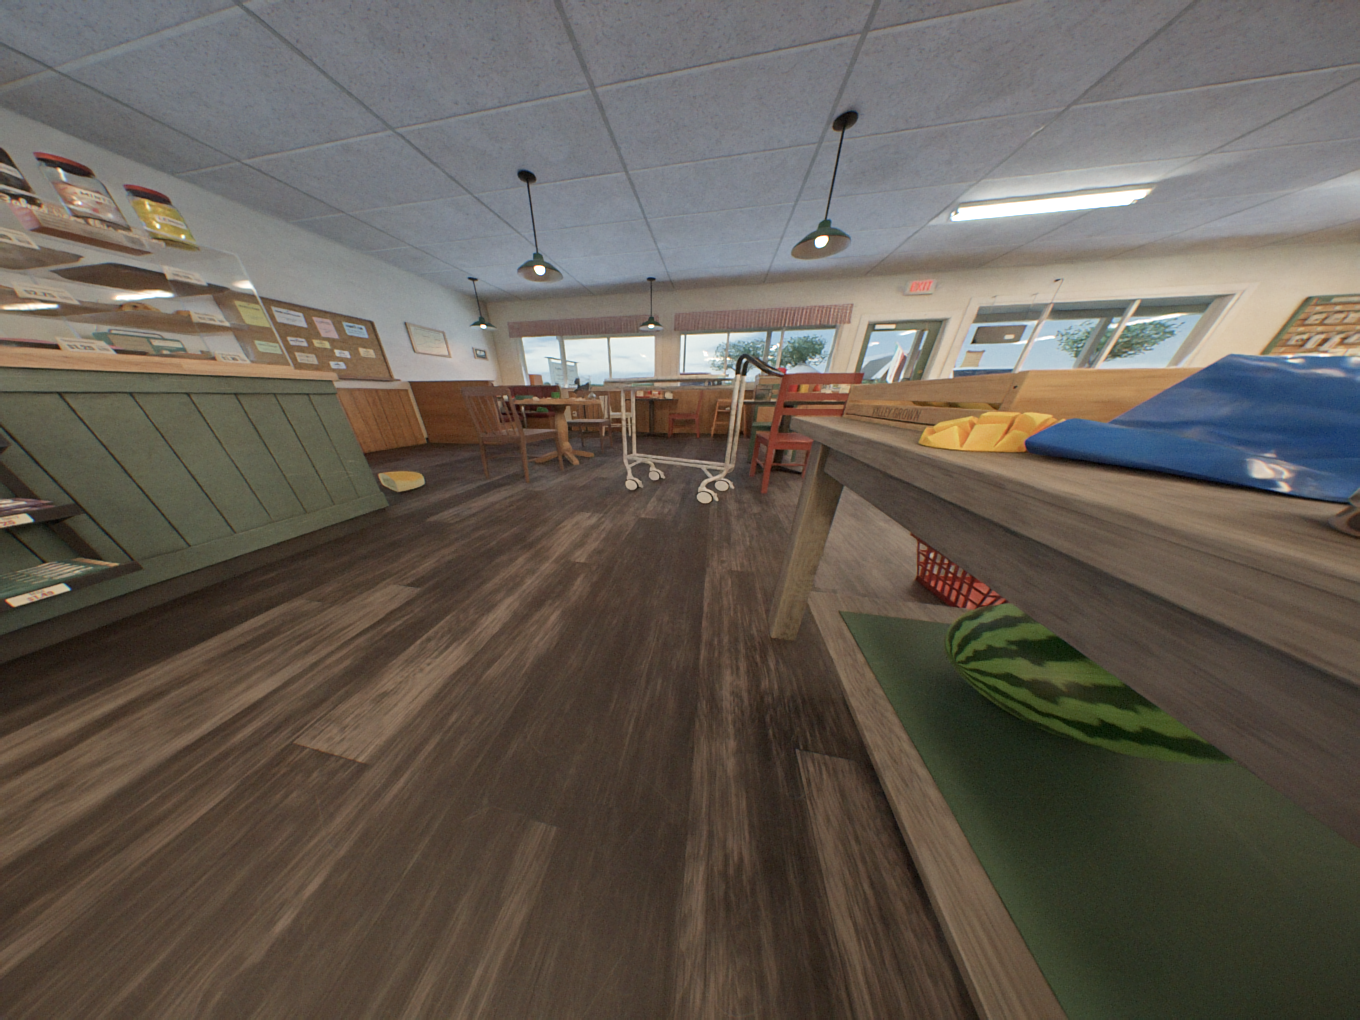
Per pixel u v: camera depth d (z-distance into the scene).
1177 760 0.348
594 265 3.573
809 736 0.568
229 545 1.040
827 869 0.408
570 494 1.973
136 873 0.406
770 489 2.071
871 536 1.376
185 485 0.949
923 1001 0.319
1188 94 1.556
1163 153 1.934
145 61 1.394
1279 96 1.567
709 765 0.524
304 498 1.231
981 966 0.262
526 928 0.363
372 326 3.386
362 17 1.234
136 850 0.427
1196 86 1.515
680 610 0.903
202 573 1.006
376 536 1.385
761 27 1.270
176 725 0.589
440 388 3.806
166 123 1.710
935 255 3.334
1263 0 1.186
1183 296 3.463
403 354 3.759
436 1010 0.315
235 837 0.439
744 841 0.434
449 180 2.165
